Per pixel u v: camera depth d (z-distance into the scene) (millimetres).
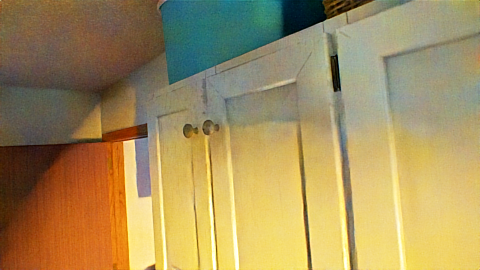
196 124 588
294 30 519
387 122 311
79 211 1791
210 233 556
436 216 277
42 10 872
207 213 562
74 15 922
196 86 587
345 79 346
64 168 1754
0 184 1511
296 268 406
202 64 622
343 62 348
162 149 709
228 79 511
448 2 266
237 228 506
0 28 963
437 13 273
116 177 2017
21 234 1556
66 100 1945
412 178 296
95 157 1899
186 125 567
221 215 529
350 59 341
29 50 1186
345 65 346
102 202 1902
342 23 368
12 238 1524
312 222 382
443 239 272
